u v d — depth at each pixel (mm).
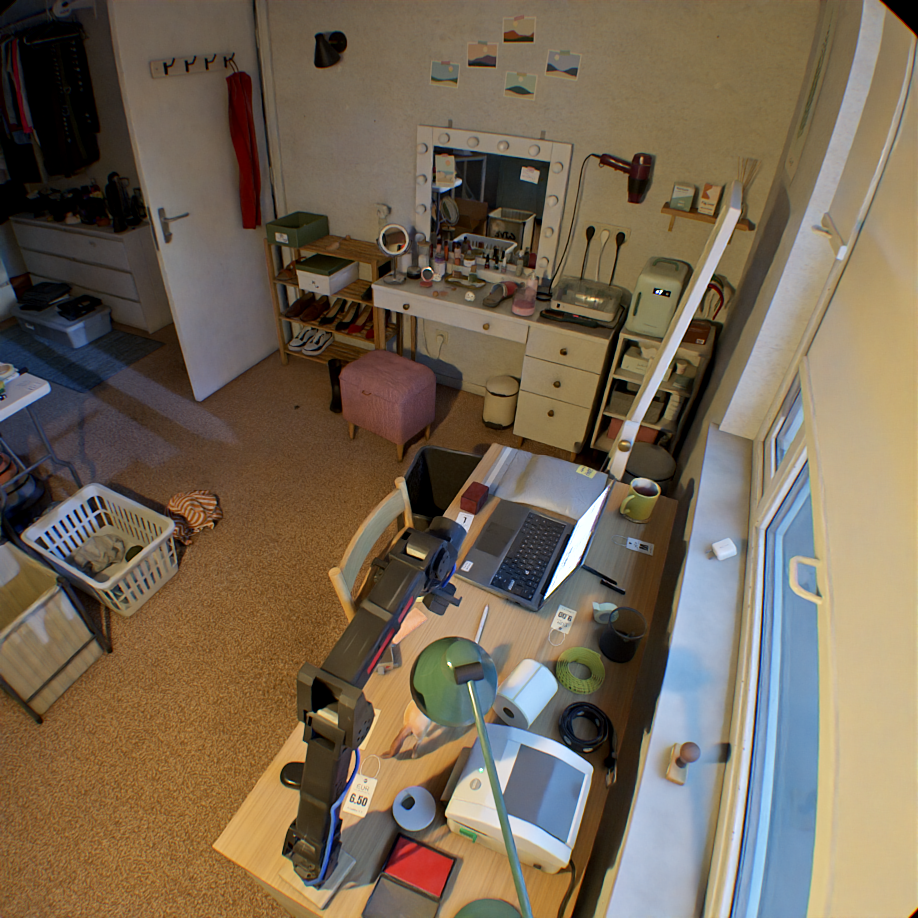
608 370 2774
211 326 3049
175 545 2334
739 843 713
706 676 970
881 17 856
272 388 3309
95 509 2429
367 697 1104
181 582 2187
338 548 2367
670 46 1953
